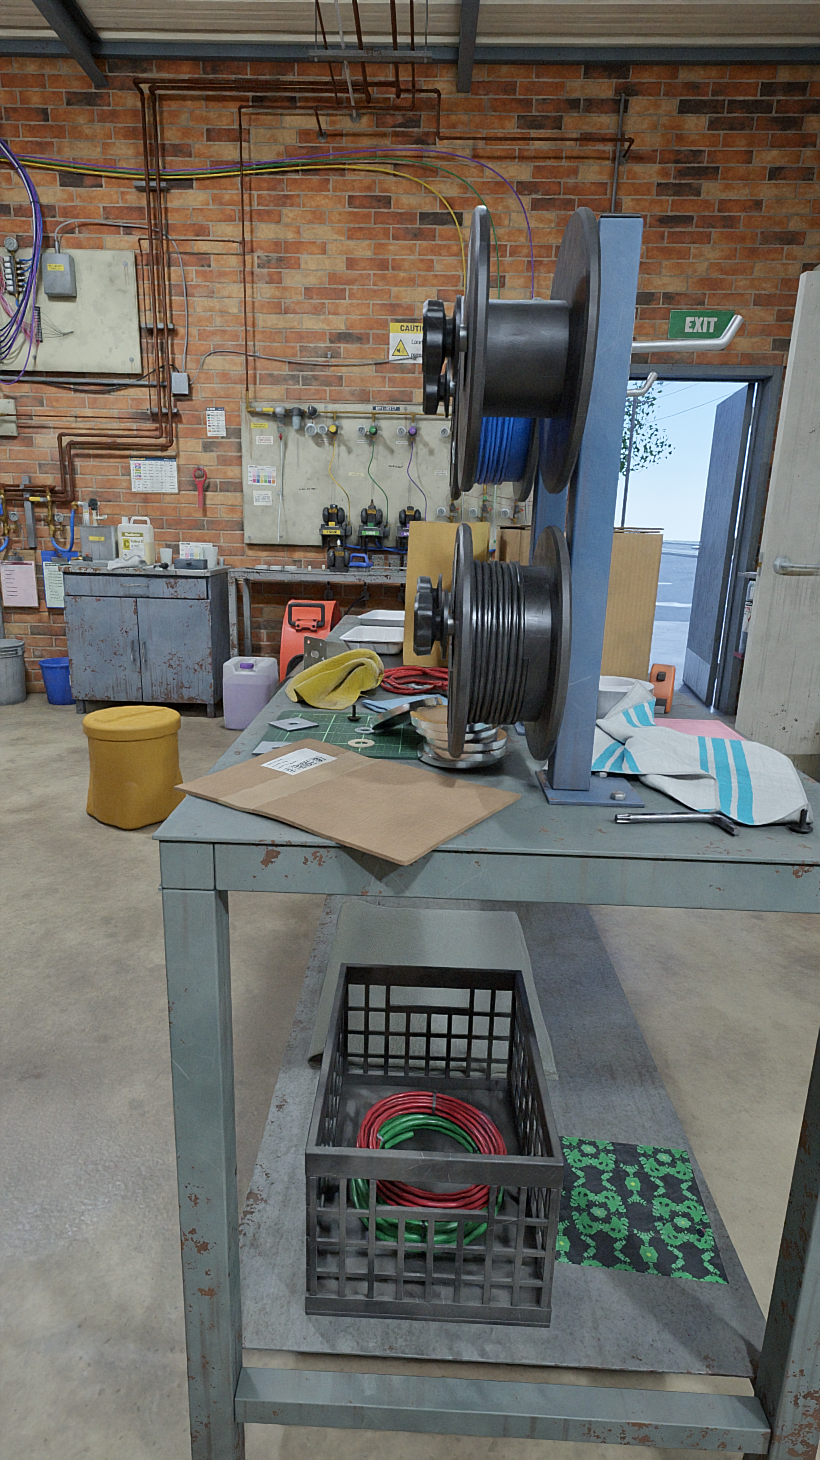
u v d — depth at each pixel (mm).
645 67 4108
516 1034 1287
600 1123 1271
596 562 758
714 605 5117
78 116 4250
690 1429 856
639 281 4360
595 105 4157
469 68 3944
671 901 694
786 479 2842
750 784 868
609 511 745
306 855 694
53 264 4332
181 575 4345
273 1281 995
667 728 1071
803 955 2155
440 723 891
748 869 684
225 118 4228
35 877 2499
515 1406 868
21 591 4879
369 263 4381
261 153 4264
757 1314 971
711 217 4270
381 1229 1046
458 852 689
